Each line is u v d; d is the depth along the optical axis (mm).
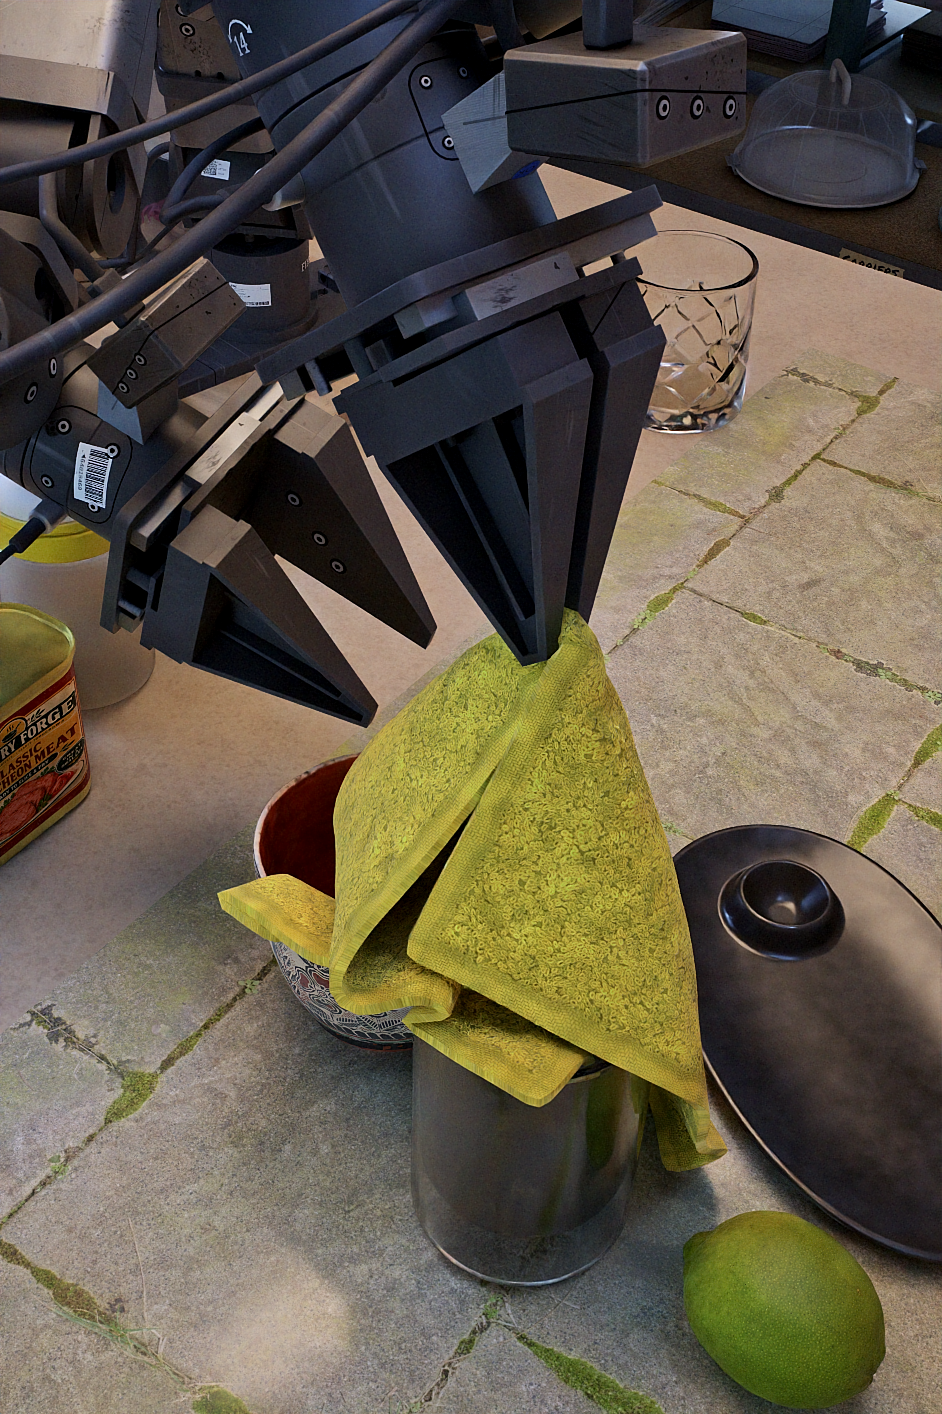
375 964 527
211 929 716
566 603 499
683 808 781
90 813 769
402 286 412
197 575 622
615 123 388
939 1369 580
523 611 490
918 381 1083
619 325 458
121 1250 603
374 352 431
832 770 803
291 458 660
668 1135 641
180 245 377
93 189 651
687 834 768
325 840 695
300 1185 625
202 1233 609
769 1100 652
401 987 508
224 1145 637
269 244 1020
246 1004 687
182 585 631
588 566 490
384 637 871
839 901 732
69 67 653
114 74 655
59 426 645
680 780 795
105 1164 629
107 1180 624
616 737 498
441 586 904
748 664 861
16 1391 563
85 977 695
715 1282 550
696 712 831
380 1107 652
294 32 432
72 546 755
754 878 730
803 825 775
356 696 661
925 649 874
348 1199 621
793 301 1158
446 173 435
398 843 513
